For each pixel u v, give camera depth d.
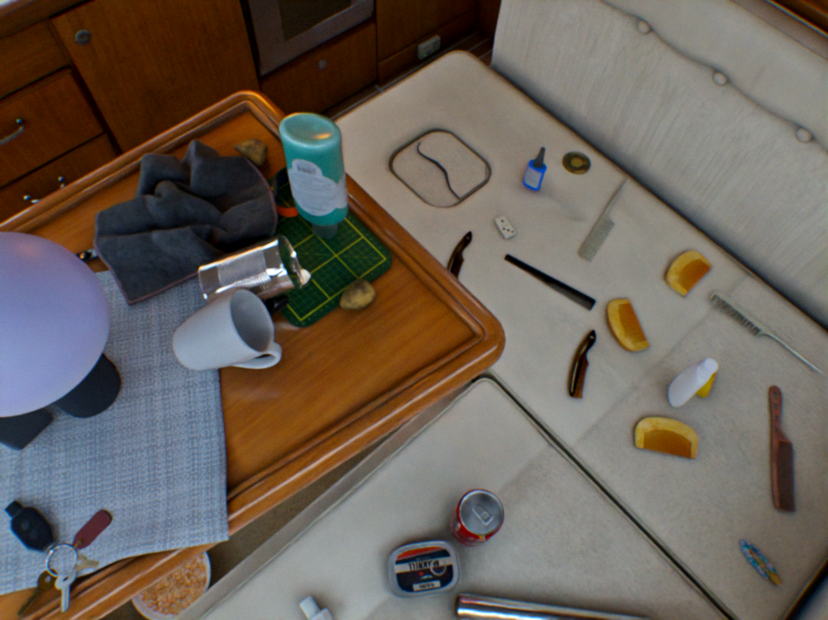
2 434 0.688
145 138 1.782
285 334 0.825
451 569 0.906
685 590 0.930
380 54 2.234
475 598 0.880
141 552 0.669
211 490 0.712
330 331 0.830
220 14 1.664
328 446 0.742
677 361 1.106
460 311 0.838
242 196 0.911
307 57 2.013
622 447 1.027
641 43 1.138
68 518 0.705
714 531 0.968
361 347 0.820
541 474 1.006
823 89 0.920
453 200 1.278
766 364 1.103
